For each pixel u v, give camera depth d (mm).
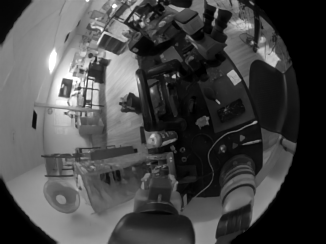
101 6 3866
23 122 999
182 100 555
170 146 582
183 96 551
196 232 144
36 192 298
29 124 1358
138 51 814
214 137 398
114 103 2756
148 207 55
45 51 1508
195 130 480
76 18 2806
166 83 642
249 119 265
